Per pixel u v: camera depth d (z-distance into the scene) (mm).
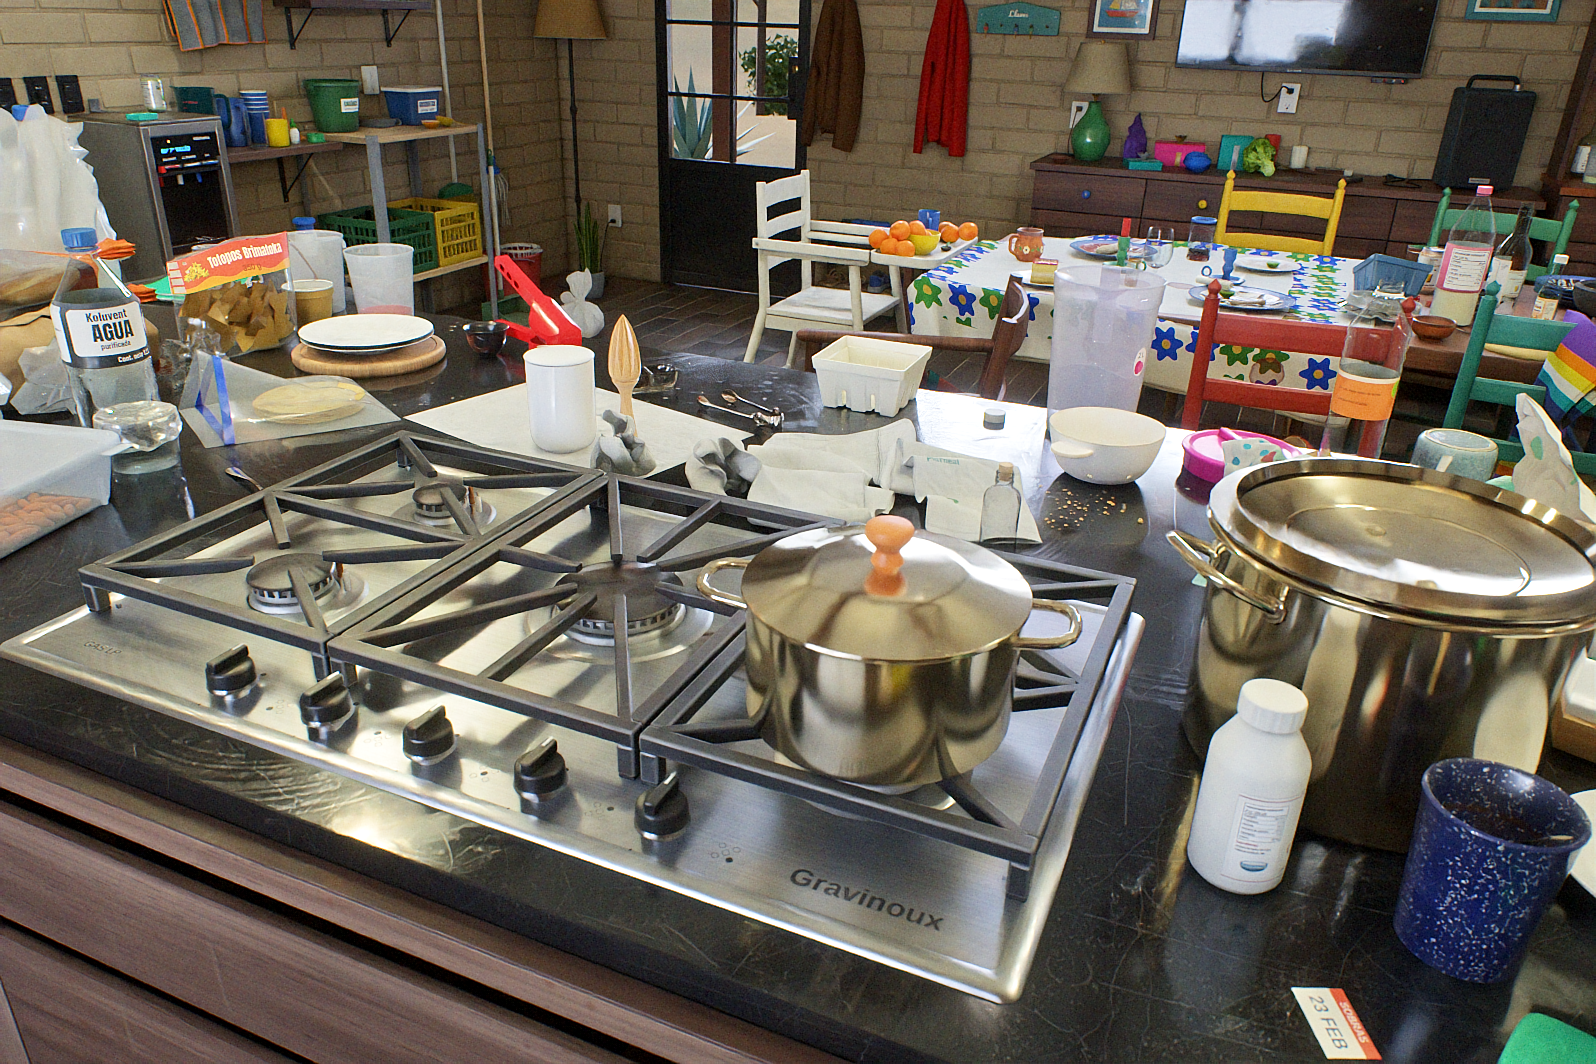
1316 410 2354
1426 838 686
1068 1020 656
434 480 1351
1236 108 4992
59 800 879
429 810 809
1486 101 4350
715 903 732
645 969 704
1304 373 2803
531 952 727
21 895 968
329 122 4682
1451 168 4469
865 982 678
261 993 864
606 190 6409
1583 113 4495
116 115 3838
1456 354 2652
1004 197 5541
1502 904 661
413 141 5332
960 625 748
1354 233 4582
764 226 3565
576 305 5300
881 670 725
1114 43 4976
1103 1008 665
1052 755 809
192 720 897
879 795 762
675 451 1471
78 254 1817
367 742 874
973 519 1285
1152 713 948
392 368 1723
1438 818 673
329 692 883
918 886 747
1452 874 672
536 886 743
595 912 723
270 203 4693
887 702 735
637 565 1096
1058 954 702
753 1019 681
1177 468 1466
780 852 774
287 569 1065
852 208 5869
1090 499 1364
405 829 790
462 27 5514
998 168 5497
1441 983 689
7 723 911
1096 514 1324
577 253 6647
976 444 1527
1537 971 700
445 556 1070
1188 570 1196
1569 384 2299
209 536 1205
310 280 1961
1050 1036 645
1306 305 3040
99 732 883
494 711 917
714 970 683
